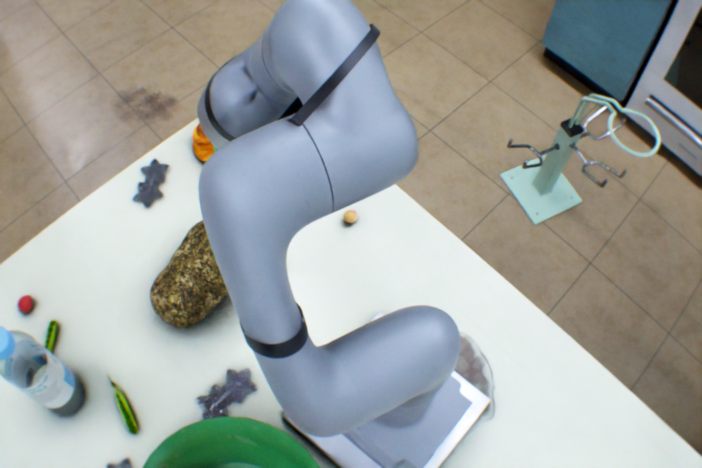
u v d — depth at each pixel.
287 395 0.484
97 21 2.227
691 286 1.717
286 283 0.458
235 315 0.841
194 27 2.208
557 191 1.874
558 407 0.784
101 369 0.789
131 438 0.742
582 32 1.908
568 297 1.692
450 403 0.701
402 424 0.672
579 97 2.097
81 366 0.789
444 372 0.539
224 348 0.815
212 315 0.840
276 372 0.473
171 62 2.111
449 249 0.907
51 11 2.266
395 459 0.665
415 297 0.865
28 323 0.815
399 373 0.514
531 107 2.059
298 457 0.692
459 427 0.758
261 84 0.532
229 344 0.819
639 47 1.762
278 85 0.497
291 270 0.880
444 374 0.541
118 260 0.876
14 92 2.031
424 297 0.866
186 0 2.291
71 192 1.816
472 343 0.831
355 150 0.437
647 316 1.663
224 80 0.550
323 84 0.431
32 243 0.884
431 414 0.693
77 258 0.875
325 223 0.922
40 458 0.714
